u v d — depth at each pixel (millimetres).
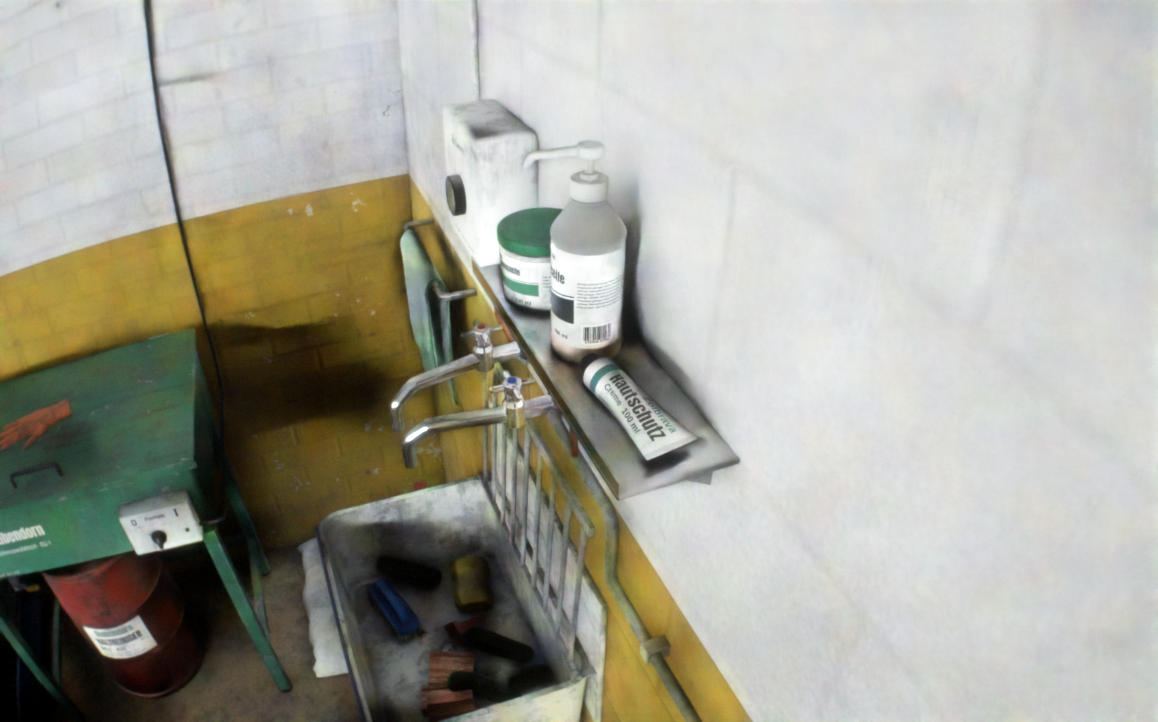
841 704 587
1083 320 313
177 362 1744
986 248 363
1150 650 286
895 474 476
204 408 1827
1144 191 258
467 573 1655
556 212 864
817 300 516
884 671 523
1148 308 272
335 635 2071
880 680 529
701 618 826
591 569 1186
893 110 400
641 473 650
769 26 481
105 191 1610
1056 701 356
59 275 1660
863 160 436
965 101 348
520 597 1627
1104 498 316
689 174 637
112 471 1423
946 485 432
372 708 1256
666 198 685
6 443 1458
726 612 763
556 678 1483
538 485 1251
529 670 1444
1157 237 258
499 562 1739
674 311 725
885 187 425
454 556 1743
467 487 1650
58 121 1444
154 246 1753
